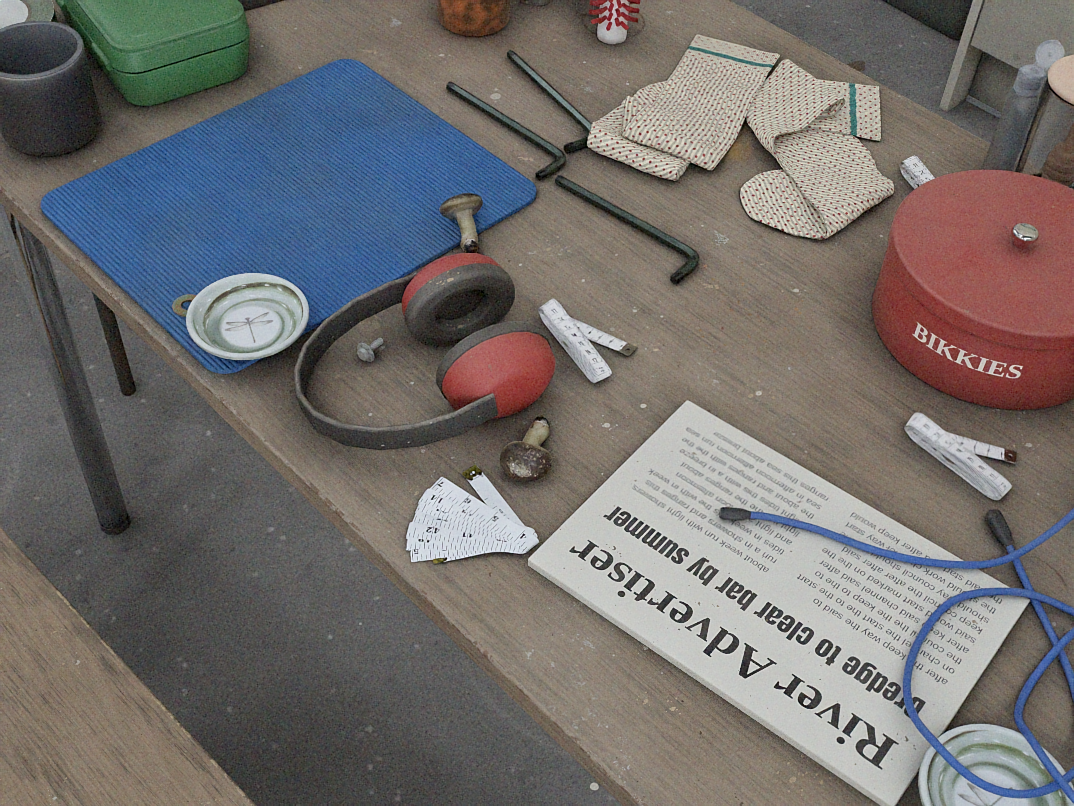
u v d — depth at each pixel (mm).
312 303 1113
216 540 1858
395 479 997
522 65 1352
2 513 1875
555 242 1184
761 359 1097
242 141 1255
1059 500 1009
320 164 1237
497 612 922
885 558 956
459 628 913
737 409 1058
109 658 1210
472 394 996
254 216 1184
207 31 1267
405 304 1061
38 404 2012
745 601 927
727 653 898
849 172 1260
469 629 912
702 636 907
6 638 1220
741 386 1075
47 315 1548
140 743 1156
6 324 2122
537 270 1158
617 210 1204
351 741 1662
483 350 994
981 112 2614
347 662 1737
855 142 1293
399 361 1079
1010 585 955
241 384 1055
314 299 1116
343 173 1229
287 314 1088
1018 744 849
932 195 1108
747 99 1314
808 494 993
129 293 1113
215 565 1830
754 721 874
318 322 1099
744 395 1069
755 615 920
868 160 1275
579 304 1132
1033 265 1052
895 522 979
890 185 1240
